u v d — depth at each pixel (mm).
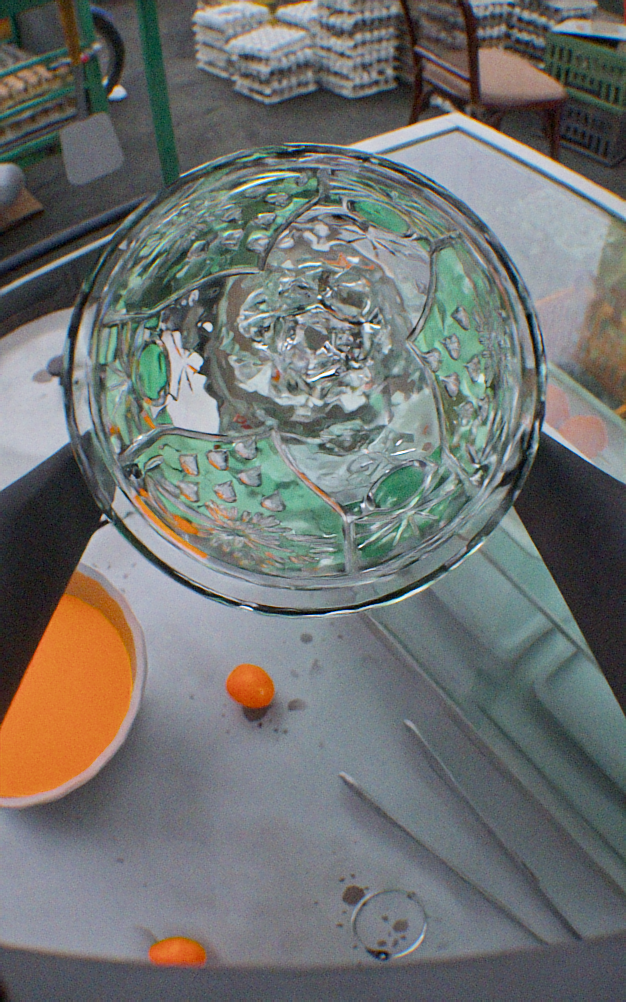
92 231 1083
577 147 2711
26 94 1859
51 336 860
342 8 2684
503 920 461
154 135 2887
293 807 520
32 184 2710
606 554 95
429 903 473
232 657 593
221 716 564
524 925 443
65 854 499
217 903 478
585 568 103
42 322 914
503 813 509
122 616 531
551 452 122
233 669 587
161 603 623
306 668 586
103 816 517
